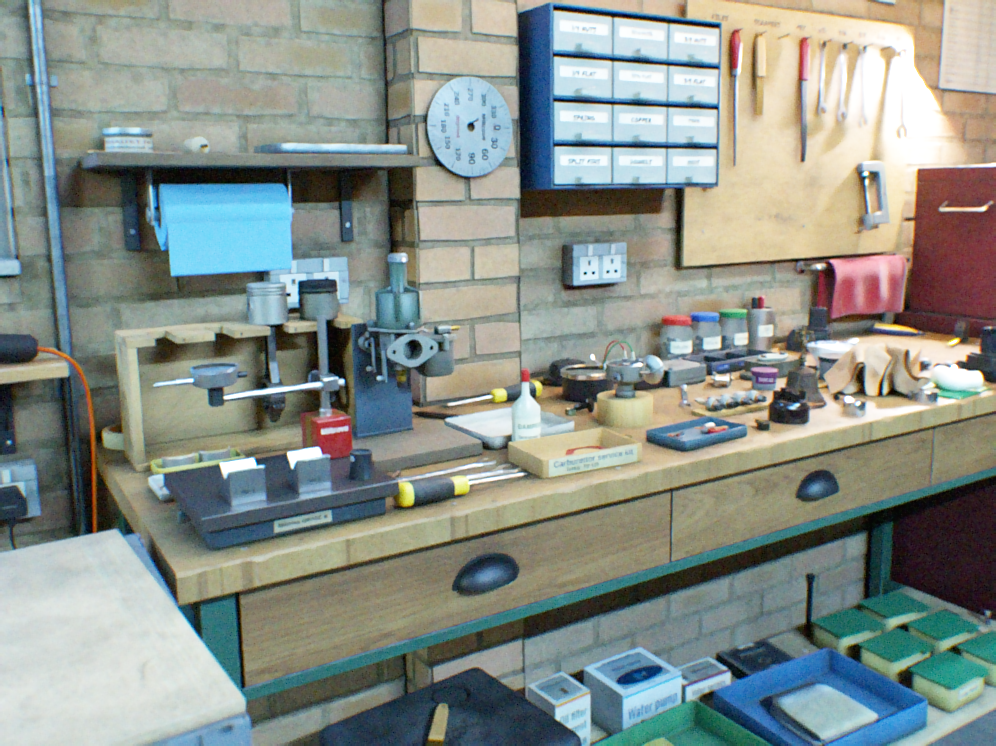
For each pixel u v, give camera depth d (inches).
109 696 27.31
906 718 71.83
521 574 48.57
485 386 69.34
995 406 68.14
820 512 61.19
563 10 67.31
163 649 30.13
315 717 70.13
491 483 48.53
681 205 82.00
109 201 57.81
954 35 100.76
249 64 61.31
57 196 55.52
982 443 70.57
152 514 44.57
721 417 62.00
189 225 55.69
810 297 94.08
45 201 55.92
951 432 68.15
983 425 70.33
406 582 44.89
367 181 66.86
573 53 66.88
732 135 83.66
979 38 103.23
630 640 86.79
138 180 58.56
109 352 59.00
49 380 57.37
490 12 65.59
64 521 58.81
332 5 63.79
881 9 94.27
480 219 67.27
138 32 57.50
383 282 68.60
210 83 60.18
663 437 55.01
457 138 64.96
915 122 99.59
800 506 60.01
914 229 98.58
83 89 56.27
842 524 101.68
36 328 56.56
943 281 96.27
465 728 58.67
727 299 87.82
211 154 53.88
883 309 95.92
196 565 38.23
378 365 55.05
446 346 53.15
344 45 64.61
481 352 68.82
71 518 59.01
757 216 86.68
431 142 63.92
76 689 27.74
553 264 76.50
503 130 66.87
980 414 67.32
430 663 69.90
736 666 81.23
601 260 77.10
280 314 55.80
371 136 66.57
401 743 57.17
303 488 41.96
